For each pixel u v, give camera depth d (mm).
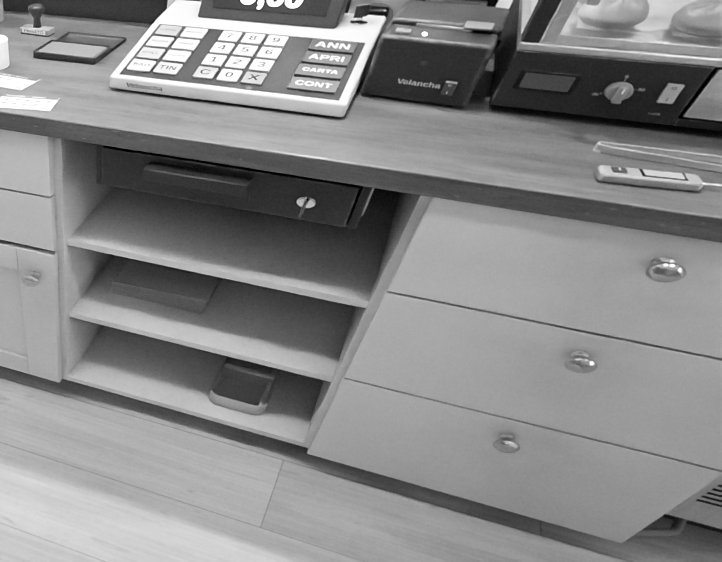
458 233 917
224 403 1479
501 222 882
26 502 1429
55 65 1214
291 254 1209
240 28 1145
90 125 1017
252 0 1146
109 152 1059
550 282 915
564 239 866
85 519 1392
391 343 1101
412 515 1373
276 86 1024
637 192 814
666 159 861
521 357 1021
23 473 1487
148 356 1627
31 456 1522
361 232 1256
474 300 982
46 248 1268
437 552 1309
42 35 1340
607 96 913
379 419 1241
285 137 960
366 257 1194
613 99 904
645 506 1136
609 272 873
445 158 896
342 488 1429
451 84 981
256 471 1470
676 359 923
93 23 1396
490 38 956
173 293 1402
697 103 889
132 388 1547
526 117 983
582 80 923
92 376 1581
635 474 1095
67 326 1454
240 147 944
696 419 977
